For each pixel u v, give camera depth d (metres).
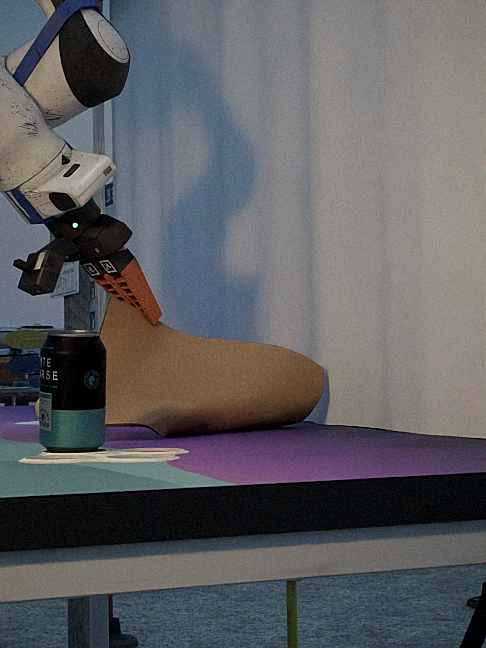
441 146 1.273
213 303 1.996
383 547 0.825
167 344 1.436
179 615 4.334
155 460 0.983
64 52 1.313
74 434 1.066
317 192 1.556
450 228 1.258
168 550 0.774
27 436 1.376
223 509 0.777
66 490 0.765
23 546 0.733
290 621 2.580
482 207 1.212
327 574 0.810
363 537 0.820
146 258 2.324
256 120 1.794
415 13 1.320
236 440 1.241
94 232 1.346
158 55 2.267
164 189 2.222
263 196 1.764
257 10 1.789
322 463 0.938
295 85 1.659
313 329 1.576
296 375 1.475
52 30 1.318
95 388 1.073
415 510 0.823
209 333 2.020
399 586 4.824
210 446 1.156
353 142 1.485
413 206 1.322
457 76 1.250
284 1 1.688
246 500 0.782
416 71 1.316
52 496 0.740
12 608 4.511
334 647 3.807
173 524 0.765
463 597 4.578
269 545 0.797
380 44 1.410
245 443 1.191
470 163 1.229
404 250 1.345
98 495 0.749
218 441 1.229
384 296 1.400
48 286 1.322
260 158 1.778
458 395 1.244
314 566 0.807
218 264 1.965
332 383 1.524
